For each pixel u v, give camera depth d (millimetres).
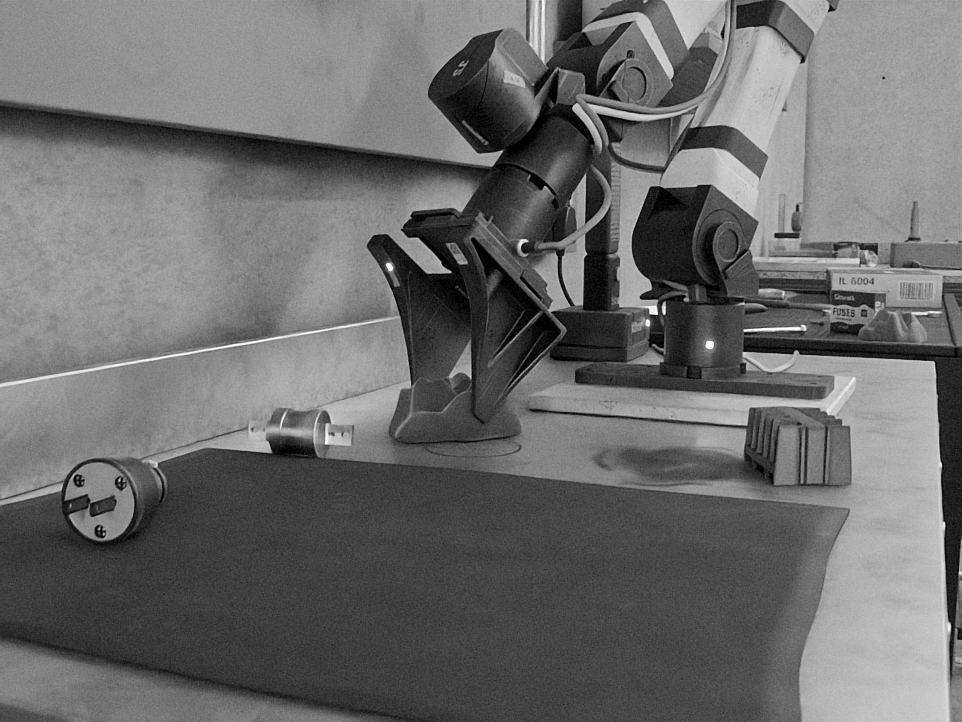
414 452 665
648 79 745
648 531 485
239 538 474
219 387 709
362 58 848
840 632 370
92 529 460
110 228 644
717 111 837
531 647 350
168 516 507
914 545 472
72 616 373
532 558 447
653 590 405
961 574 1541
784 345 1261
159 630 361
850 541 478
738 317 839
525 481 577
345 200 903
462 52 719
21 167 578
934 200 3973
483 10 1068
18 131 575
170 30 634
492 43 694
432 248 740
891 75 3983
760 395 814
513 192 709
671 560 438
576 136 730
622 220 1718
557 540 473
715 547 453
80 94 570
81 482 462
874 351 1223
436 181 1067
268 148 794
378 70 874
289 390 788
